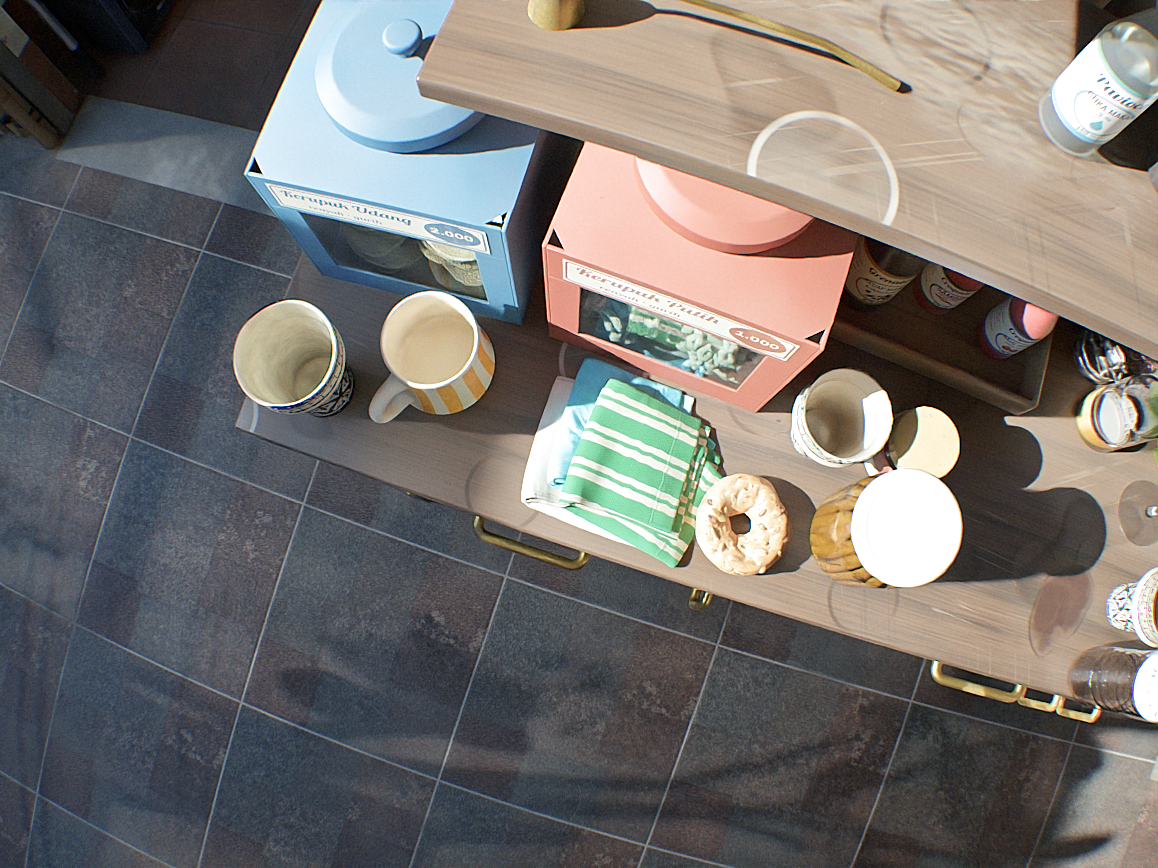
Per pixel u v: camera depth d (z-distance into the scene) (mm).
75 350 1720
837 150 485
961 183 484
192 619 1648
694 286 614
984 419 853
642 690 1648
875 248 740
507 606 1666
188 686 1628
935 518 674
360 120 591
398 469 836
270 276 1748
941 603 826
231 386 1715
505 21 493
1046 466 848
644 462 815
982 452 848
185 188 1770
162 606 1650
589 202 619
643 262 614
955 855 1604
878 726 1643
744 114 487
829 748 1636
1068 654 820
